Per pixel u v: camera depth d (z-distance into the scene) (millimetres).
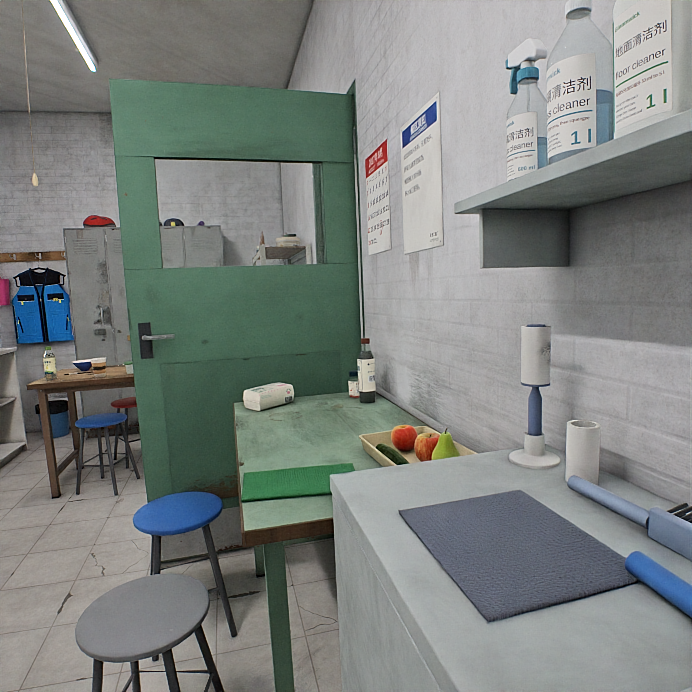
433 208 1353
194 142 1896
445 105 1239
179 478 2019
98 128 4142
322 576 1923
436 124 1292
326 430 1468
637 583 481
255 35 3026
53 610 1738
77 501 2729
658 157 482
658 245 656
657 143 432
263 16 2814
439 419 1425
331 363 2161
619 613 438
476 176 1119
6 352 3468
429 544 574
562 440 888
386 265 1792
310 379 2141
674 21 474
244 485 1038
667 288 647
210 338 1999
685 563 509
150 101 1831
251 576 1940
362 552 641
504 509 655
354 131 2069
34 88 3557
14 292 4115
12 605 1768
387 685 566
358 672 722
